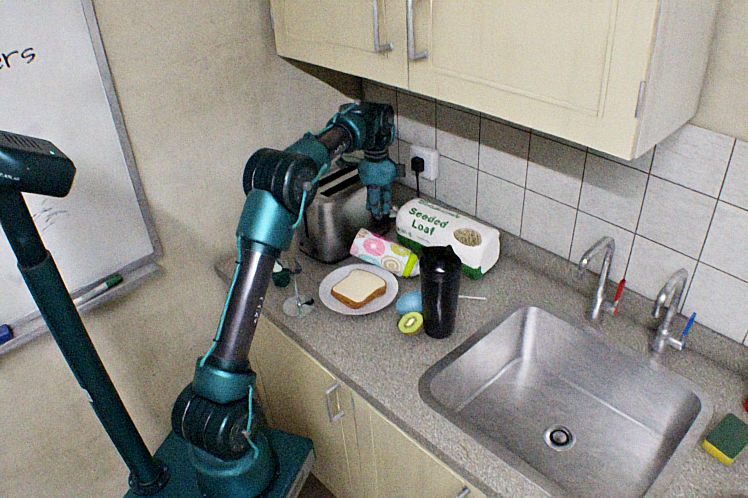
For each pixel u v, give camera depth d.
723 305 1.079
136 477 1.042
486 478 0.956
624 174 1.137
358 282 1.391
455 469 1.006
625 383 1.206
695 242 1.074
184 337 1.591
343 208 1.438
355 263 1.512
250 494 1.026
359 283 1.387
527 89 0.889
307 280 1.460
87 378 0.869
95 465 1.535
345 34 1.162
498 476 0.957
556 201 1.308
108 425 0.940
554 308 1.317
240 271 0.960
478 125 1.387
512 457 0.987
